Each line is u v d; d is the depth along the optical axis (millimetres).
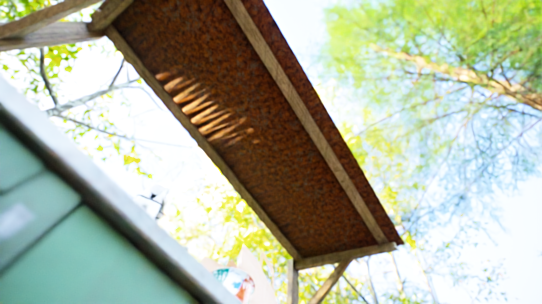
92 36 1186
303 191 1584
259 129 1408
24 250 263
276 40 1159
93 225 321
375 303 3081
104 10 1135
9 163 273
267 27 1142
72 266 283
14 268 243
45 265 263
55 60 3017
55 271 268
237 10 1096
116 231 343
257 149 1489
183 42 1242
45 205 283
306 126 1310
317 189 1549
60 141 313
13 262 246
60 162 306
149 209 616
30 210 269
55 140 309
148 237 356
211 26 1190
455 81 4581
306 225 1711
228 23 1158
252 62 1237
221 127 1461
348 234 1699
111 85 2859
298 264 1833
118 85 2994
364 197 1512
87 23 1198
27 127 291
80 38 1120
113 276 313
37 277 254
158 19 1212
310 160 1449
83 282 284
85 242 304
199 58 1276
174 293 372
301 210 1671
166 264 375
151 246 360
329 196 1559
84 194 325
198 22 1180
